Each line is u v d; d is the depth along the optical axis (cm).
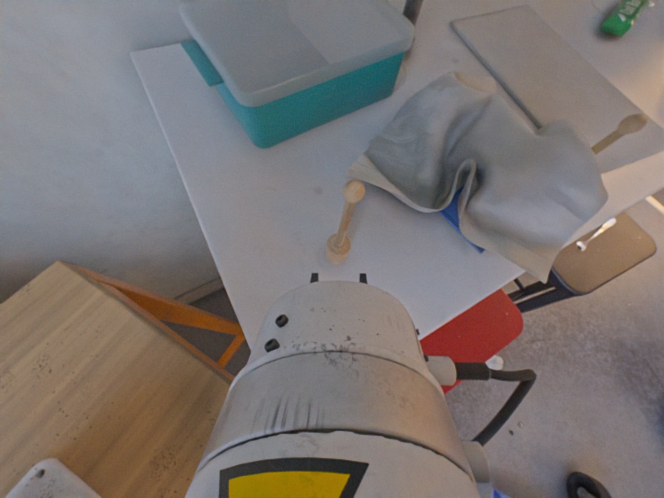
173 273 83.9
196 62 23.5
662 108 36.1
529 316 119.2
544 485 96.0
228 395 7.9
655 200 151.0
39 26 28.5
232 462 5.5
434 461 5.6
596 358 114.7
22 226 46.1
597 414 106.4
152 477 20.3
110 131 39.6
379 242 25.2
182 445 21.2
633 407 108.7
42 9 27.6
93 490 19.8
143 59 31.5
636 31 42.6
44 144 37.3
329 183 27.2
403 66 35.3
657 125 34.3
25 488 19.3
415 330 11.8
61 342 23.2
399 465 5.1
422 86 34.2
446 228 26.4
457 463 6.1
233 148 27.8
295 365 7.0
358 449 5.2
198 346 102.7
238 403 6.9
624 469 100.4
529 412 104.3
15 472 19.9
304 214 25.6
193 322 51.5
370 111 31.6
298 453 5.1
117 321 24.1
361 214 26.1
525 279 126.0
